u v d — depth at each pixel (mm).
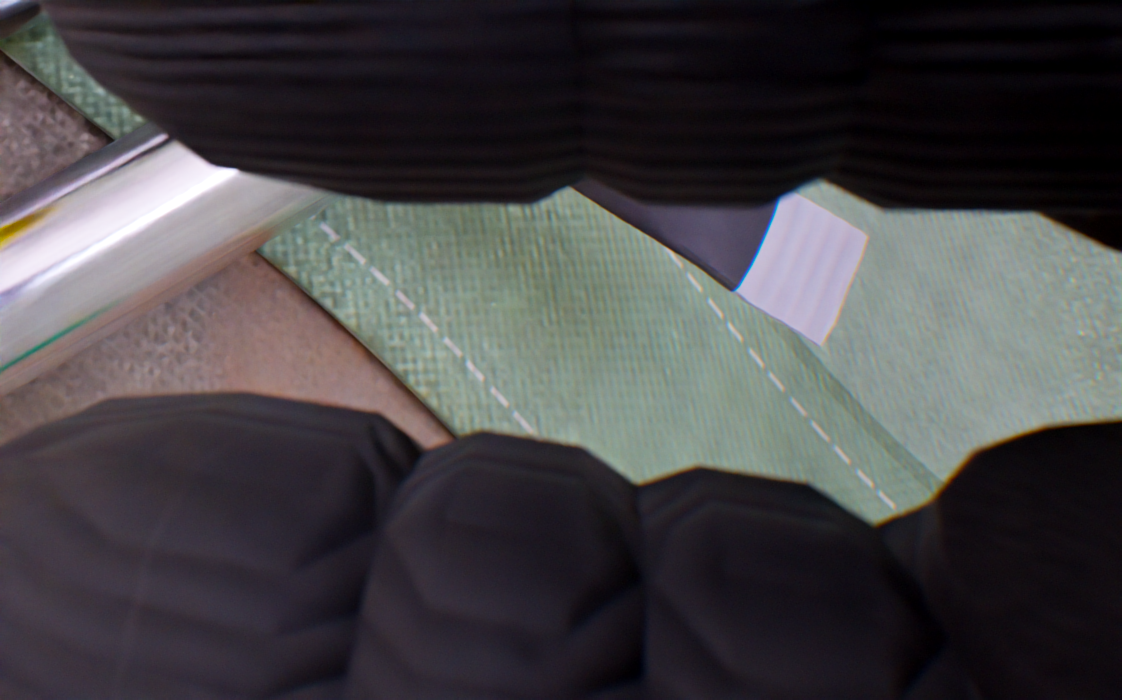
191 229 109
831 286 111
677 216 110
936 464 138
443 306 130
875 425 138
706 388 134
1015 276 148
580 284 134
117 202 108
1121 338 148
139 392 124
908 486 137
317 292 128
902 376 141
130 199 109
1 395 108
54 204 109
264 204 112
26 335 105
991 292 146
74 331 107
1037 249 149
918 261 145
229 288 129
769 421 135
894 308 143
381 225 131
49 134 129
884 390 140
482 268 132
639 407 132
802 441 135
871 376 140
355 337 130
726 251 110
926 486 137
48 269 106
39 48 129
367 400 129
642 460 130
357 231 131
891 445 138
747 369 136
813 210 113
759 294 110
